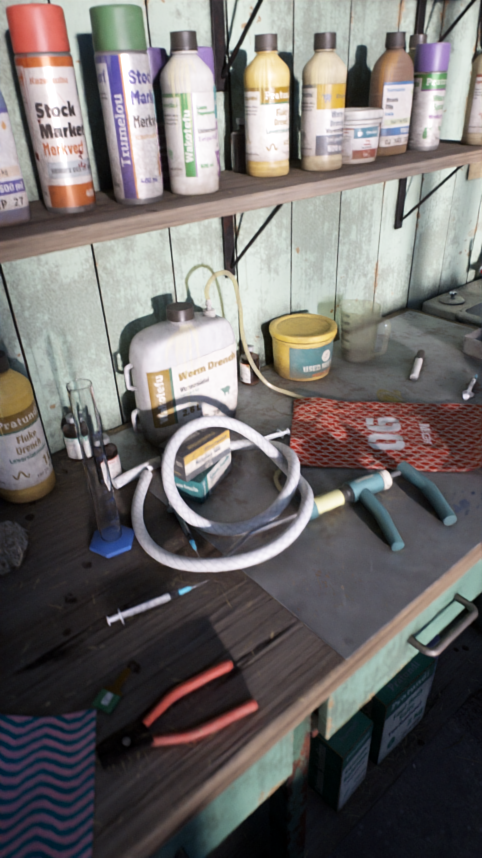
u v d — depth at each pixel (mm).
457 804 1269
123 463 953
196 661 626
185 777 522
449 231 1532
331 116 896
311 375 1173
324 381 1179
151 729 562
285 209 1124
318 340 1125
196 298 1069
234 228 1069
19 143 771
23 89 651
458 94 1330
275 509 790
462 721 1429
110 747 538
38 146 679
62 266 877
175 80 720
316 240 1215
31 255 623
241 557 708
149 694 594
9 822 494
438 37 1215
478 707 1457
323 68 861
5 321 853
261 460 945
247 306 1160
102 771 530
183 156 766
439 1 1175
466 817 1247
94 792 514
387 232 1362
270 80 835
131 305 983
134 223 687
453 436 980
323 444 971
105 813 499
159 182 754
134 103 688
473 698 1479
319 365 1166
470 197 1533
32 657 638
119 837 483
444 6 1191
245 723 563
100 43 660
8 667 629
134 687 602
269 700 583
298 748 703
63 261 875
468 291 1620
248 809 630
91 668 623
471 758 1352
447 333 1366
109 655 637
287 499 798
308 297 1269
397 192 1327
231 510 839
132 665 624
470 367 1207
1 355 784
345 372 1210
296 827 816
